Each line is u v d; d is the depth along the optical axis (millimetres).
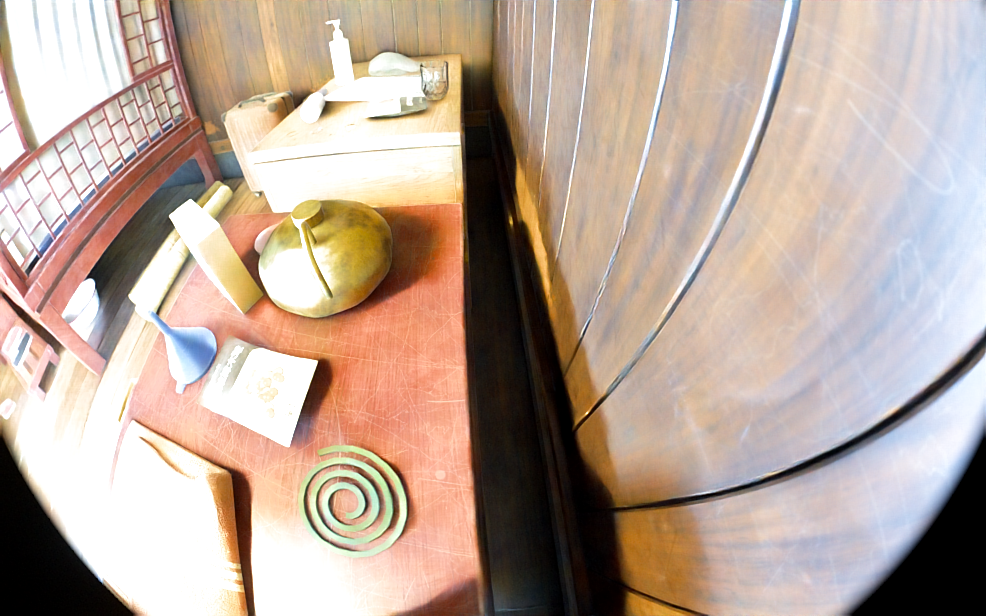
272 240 349
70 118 488
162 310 868
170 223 1329
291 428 231
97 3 458
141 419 183
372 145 650
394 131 663
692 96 164
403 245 475
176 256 1025
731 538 82
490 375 846
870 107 54
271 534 146
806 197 92
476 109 1650
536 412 721
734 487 108
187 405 227
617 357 284
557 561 419
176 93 1226
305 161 652
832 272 77
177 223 298
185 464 164
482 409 762
